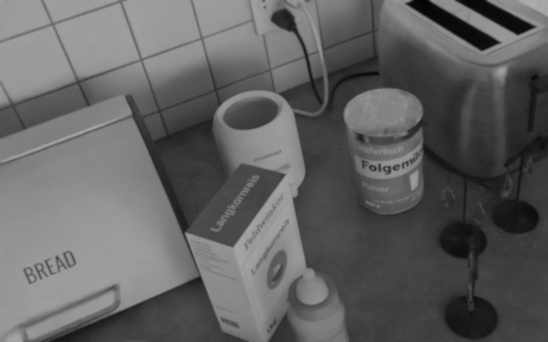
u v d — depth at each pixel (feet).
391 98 2.790
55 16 2.990
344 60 3.809
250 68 3.579
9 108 3.156
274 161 2.928
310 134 3.429
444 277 2.614
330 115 3.524
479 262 2.642
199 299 2.727
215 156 3.417
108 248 2.601
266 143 2.853
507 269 2.595
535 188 2.894
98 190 2.618
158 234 2.648
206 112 3.631
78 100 3.277
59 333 2.496
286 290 2.560
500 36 2.714
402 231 2.830
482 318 2.432
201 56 3.414
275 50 3.577
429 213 2.883
